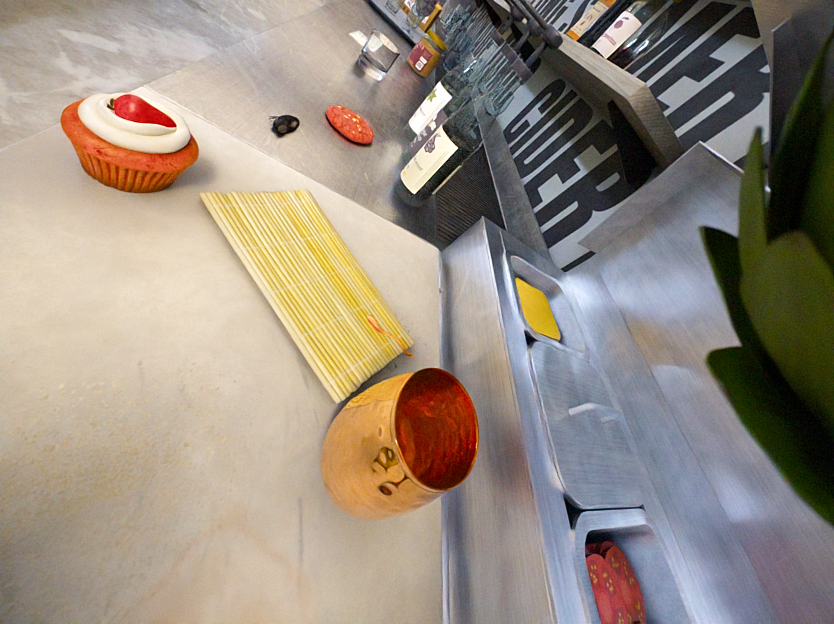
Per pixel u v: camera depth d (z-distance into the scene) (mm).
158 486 178
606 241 561
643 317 466
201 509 184
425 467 250
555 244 706
